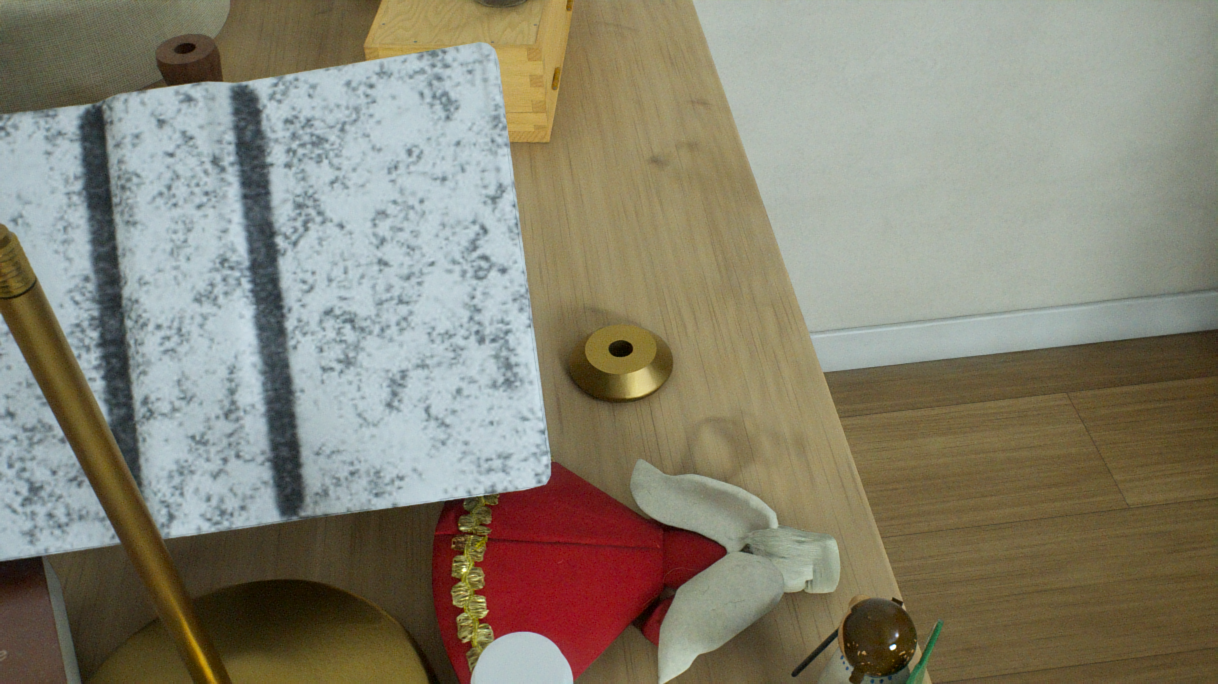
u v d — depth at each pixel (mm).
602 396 526
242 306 438
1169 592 1324
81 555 478
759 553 438
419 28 652
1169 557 1357
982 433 1498
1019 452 1474
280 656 416
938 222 1438
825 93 1291
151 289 437
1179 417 1507
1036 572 1348
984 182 1403
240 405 433
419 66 442
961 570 1353
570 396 533
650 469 472
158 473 431
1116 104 1348
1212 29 1294
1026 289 1534
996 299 1540
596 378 528
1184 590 1325
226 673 376
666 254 601
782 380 536
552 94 683
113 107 444
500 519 447
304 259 441
